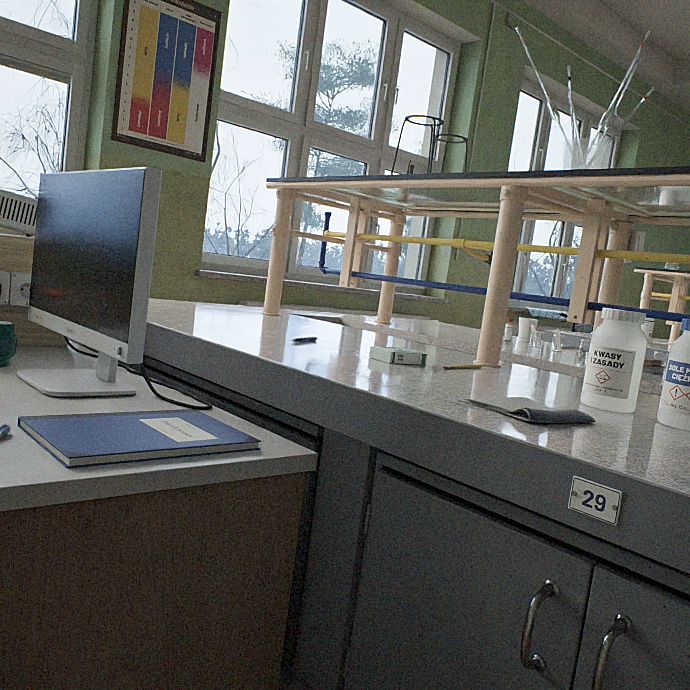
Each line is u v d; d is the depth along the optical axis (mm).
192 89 3877
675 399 1079
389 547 1034
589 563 795
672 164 8206
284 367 1204
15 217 1692
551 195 1697
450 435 921
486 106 5670
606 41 6415
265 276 4713
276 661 1126
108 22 3563
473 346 2209
